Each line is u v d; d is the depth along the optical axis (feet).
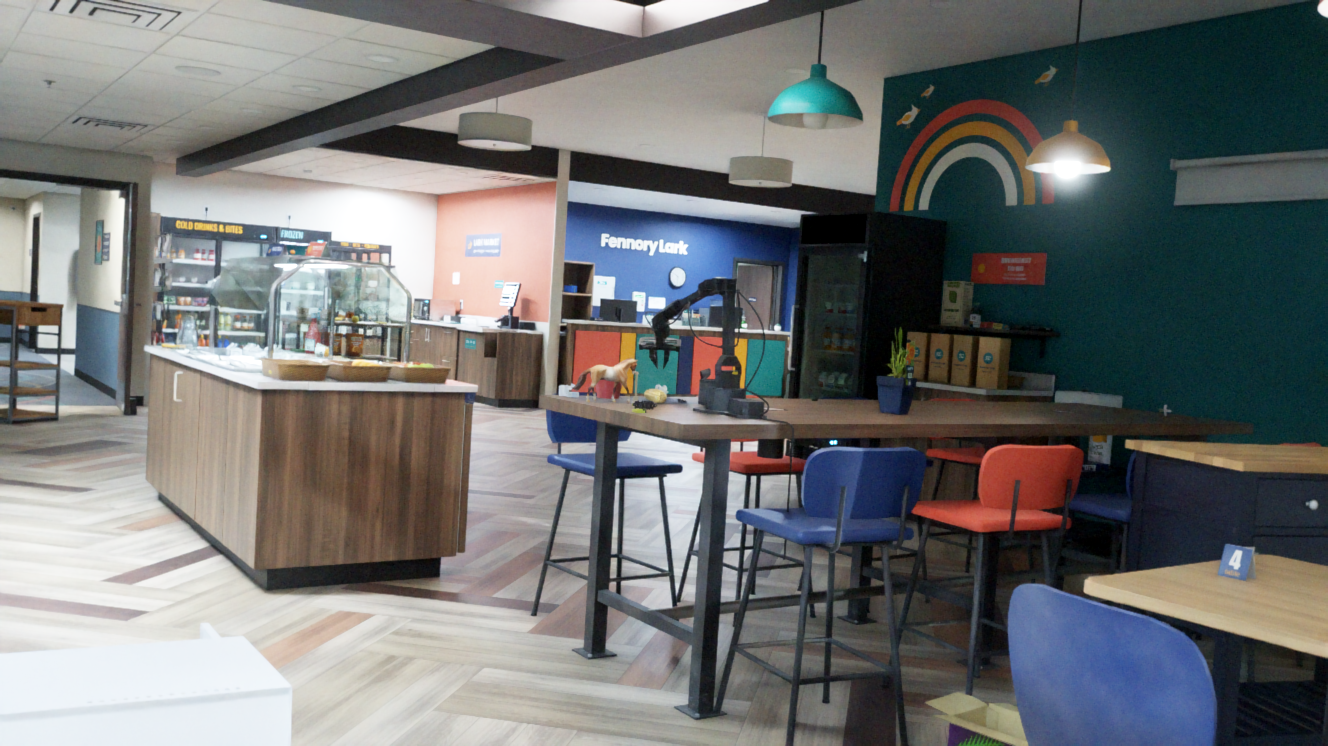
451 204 53.327
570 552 19.435
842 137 37.773
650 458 15.422
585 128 39.329
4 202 64.418
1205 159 21.184
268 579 15.784
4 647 12.711
